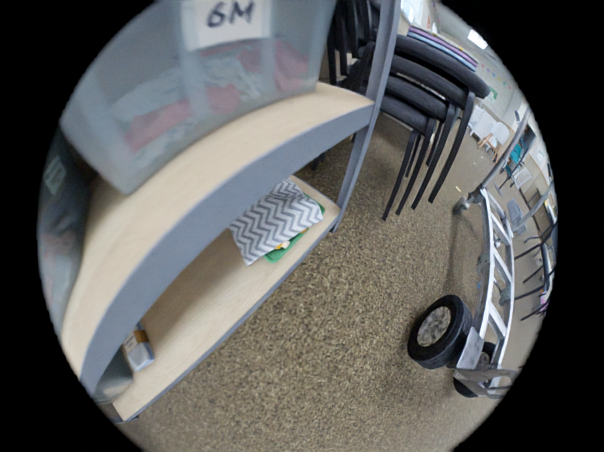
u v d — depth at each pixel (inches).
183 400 11.72
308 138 6.49
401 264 23.13
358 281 22.09
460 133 9.23
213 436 9.05
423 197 30.43
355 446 8.80
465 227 26.88
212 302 16.00
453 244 24.69
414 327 17.37
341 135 8.52
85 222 4.06
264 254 17.50
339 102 8.43
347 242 25.01
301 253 19.09
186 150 5.87
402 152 38.71
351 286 21.78
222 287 16.91
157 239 3.76
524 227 21.46
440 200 30.46
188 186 4.72
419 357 11.94
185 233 4.42
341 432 10.78
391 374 15.00
